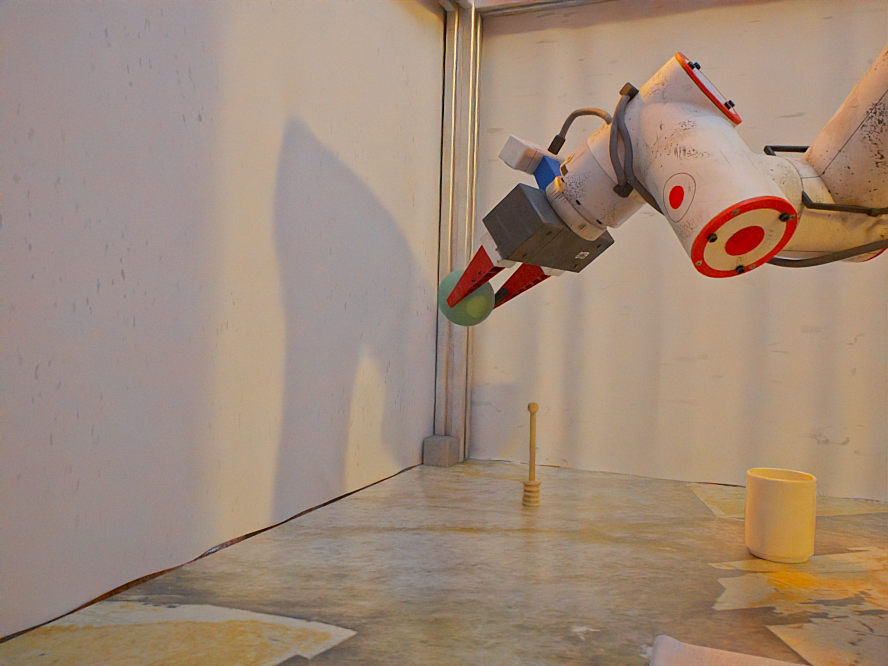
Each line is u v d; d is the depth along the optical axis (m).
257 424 0.650
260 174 0.641
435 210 0.994
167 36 0.533
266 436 0.661
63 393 0.457
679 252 0.923
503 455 1.020
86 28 0.466
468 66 0.986
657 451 0.931
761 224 0.524
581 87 0.976
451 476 0.905
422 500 0.781
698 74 0.596
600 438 0.965
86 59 0.467
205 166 0.573
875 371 0.845
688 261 0.918
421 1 0.943
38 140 0.436
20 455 0.434
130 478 0.520
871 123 0.511
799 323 0.872
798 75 0.872
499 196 1.016
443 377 1.001
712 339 0.911
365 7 0.800
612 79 0.959
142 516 0.531
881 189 0.532
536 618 0.480
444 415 1.002
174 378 0.550
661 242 0.933
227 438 0.617
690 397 0.917
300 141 0.698
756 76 0.892
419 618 0.474
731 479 0.907
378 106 0.835
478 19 1.007
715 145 0.544
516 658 0.422
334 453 0.775
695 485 0.895
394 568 0.567
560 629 0.463
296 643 0.433
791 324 0.874
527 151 0.670
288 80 0.673
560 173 0.695
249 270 0.633
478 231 1.030
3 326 0.423
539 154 0.684
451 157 0.996
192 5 0.552
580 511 0.755
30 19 0.430
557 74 0.986
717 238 0.521
